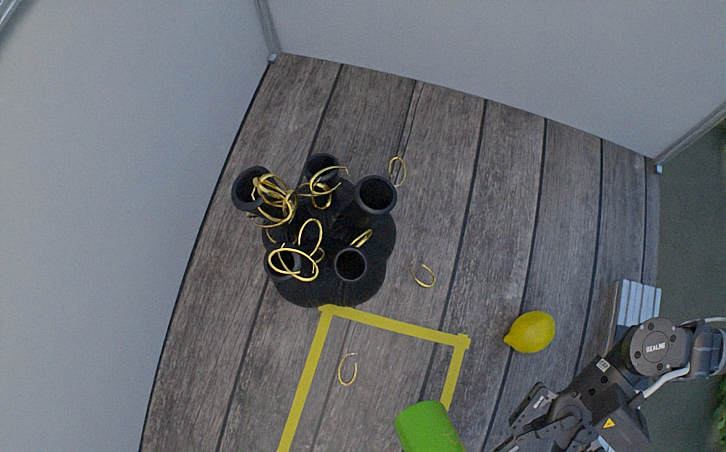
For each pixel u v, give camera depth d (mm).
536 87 749
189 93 607
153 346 669
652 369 272
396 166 804
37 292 356
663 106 622
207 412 667
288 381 685
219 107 726
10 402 300
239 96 798
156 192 590
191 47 567
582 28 554
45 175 345
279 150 822
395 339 704
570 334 689
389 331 709
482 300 719
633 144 781
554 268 730
